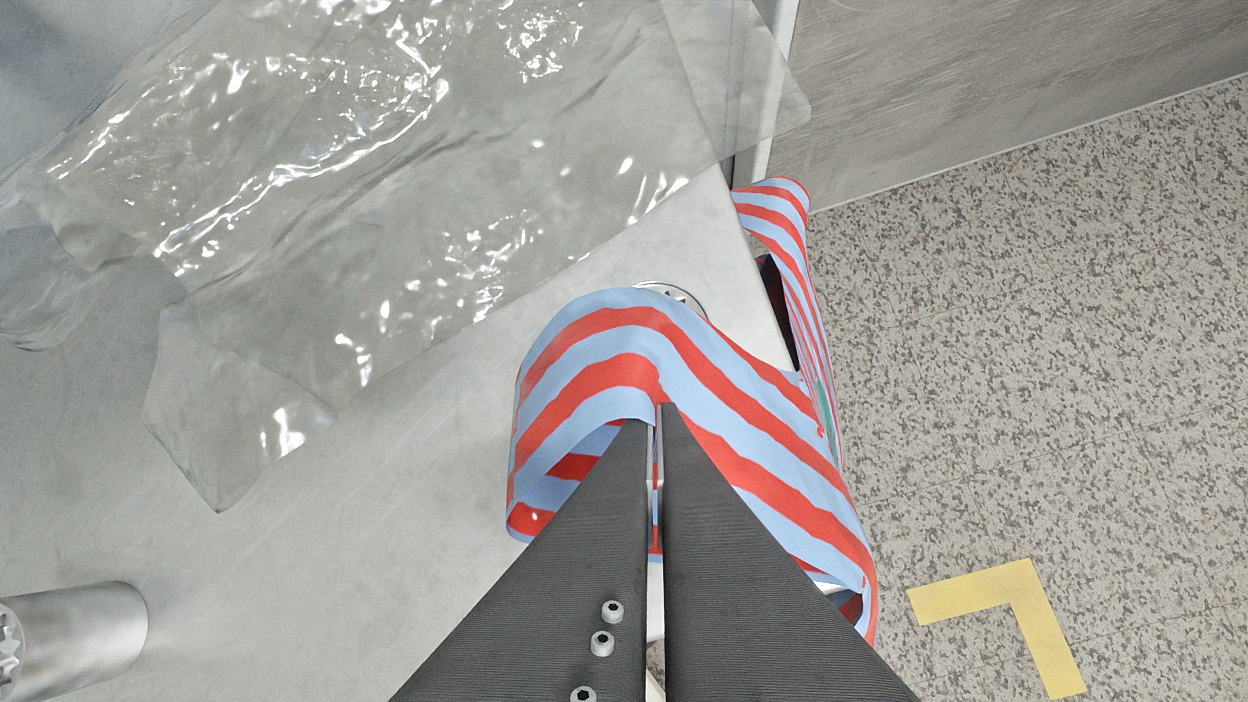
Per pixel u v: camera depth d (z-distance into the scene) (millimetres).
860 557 209
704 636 77
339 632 241
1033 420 906
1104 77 830
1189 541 842
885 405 943
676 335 176
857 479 924
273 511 256
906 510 904
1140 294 924
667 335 172
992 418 915
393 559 244
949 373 939
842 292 993
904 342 960
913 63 672
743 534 98
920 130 830
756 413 199
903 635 868
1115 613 836
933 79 715
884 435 933
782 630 77
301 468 259
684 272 253
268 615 246
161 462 270
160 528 262
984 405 921
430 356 262
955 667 849
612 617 79
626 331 167
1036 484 886
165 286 291
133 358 284
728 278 250
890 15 585
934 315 962
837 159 844
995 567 869
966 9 608
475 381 256
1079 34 709
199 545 258
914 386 943
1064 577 854
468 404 254
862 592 205
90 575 262
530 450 185
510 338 258
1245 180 939
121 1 339
